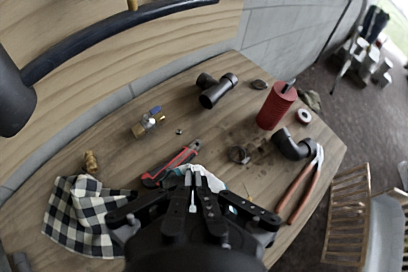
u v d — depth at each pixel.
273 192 0.376
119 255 0.286
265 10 0.547
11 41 0.128
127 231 0.098
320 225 1.121
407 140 1.731
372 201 0.803
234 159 0.405
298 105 0.506
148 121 0.389
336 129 1.571
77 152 0.377
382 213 0.755
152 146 0.403
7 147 0.225
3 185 0.264
